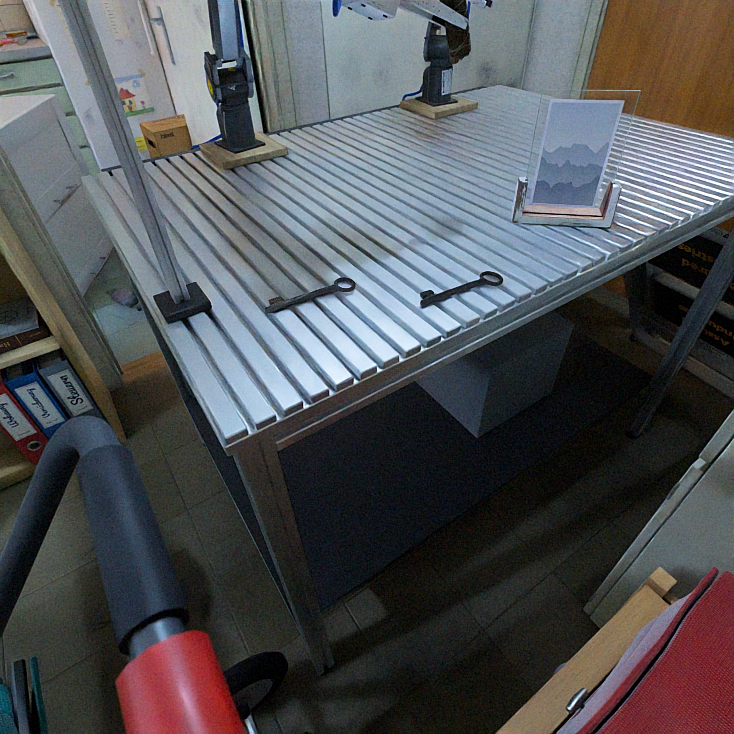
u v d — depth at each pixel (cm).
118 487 25.7
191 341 56.1
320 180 92.9
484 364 110.7
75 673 109.2
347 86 166.6
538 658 108.2
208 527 135.6
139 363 190.8
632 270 150.2
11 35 266.6
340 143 109.6
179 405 172.4
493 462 121.0
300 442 128.1
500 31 190.0
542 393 135.1
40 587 124.4
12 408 131.3
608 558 124.9
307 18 147.0
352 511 112.0
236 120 99.1
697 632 39.6
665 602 71.8
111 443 28.8
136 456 155.6
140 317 214.8
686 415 160.6
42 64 252.1
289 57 148.8
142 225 80.4
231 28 86.4
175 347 55.5
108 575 22.4
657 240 74.6
